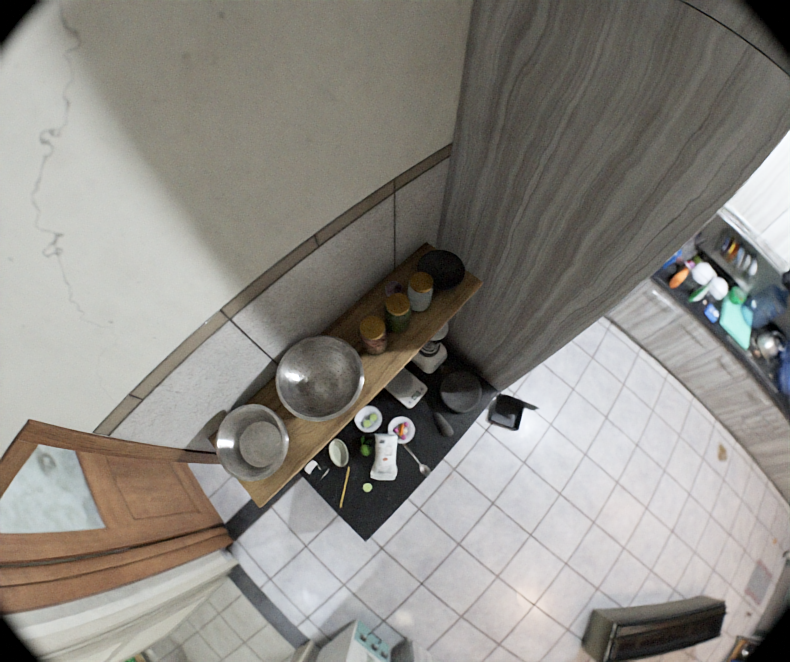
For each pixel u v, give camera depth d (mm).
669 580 1658
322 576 1858
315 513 2055
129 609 844
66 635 479
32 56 113
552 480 2121
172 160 311
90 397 405
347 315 963
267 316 683
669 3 222
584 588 1739
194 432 731
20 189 182
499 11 421
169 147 297
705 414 2256
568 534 1936
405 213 848
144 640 1071
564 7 343
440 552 1933
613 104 419
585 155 535
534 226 772
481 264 1055
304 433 811
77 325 327
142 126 255
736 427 2022
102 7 134
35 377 299
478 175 786
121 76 200
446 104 632
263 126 376
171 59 227
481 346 1478
